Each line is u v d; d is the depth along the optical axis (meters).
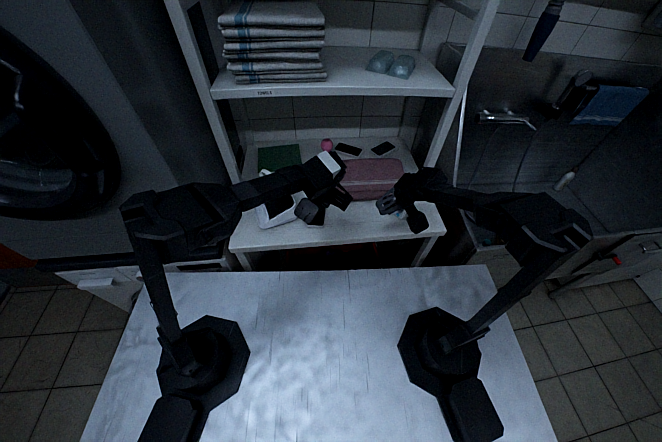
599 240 0.845
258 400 0.506
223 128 0.670
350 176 0.927
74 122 0.357
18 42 0.298
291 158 0.984
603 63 0.940
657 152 1.061
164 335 0.398
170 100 0.508
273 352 0.566
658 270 1.636
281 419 0.488
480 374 0.558
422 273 0.715
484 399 0.482
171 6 0.437
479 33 0.547
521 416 0.508
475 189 1.439
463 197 0.374
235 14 0.498
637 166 1.144
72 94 0.361
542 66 0.929
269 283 0.670
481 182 1.459
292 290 0.662
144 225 0.272
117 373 0.512
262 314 0.618
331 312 0.633
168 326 0.359
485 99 1.024
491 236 1.231
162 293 0.316
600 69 0.960
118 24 0.358
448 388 0.509
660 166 1.055
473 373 0.551
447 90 0.654
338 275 0.697
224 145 0.698
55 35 0.296
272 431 0.475
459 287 0.693
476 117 1.041
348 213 0.845
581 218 0.267
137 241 0.248
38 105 0.320
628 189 1.192
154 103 0.451
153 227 0.250
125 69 0.373
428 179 0.479
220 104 0.823
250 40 0.526
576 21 0.826
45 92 0.318
